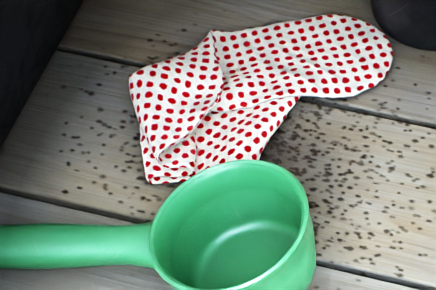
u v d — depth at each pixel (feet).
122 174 2.472
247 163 2.245
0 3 2.243
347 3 2.747
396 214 2.405
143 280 2.322
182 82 2.507
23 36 2.414
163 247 2.222
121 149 2.510
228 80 2.573
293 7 2.742
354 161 2.478
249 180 2.275
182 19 2.725
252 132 2.458
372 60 2.622
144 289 2.310
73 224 2.274
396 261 2.340
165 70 2.506
